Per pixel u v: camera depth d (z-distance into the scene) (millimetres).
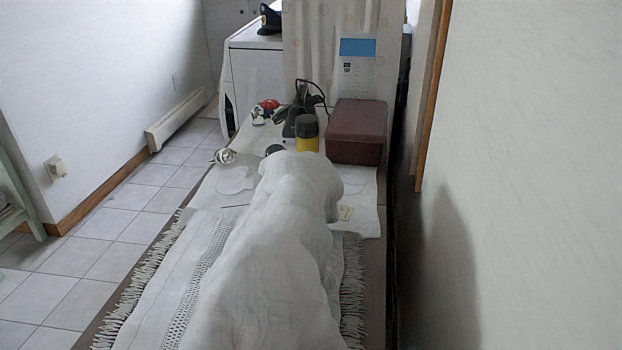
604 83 255
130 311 709
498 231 433
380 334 676
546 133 334
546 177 327
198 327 444
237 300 450
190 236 890
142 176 2486
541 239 327
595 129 261
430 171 950
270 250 495
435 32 894
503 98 453
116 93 2330
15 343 1473
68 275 1767
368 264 819
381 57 1515
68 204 2023
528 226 355
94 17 2103
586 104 274
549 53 341
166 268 806
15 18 1648
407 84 1785
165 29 2807
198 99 3277
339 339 516
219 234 888
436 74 912
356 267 804
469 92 619
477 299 490
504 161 432
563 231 292
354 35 1383
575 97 290
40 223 1928
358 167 1152
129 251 1899
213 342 431
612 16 252
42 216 1939
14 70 1662
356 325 678
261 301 458
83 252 1894
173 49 2938
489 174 482
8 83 1640
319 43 1522
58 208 1959
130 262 1836
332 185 731
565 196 293
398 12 1427
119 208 2197
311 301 486
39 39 1773
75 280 1741
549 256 310
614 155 238
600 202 249
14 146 1716
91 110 2135
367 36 1380
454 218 653
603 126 252
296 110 1195
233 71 1717
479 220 509
